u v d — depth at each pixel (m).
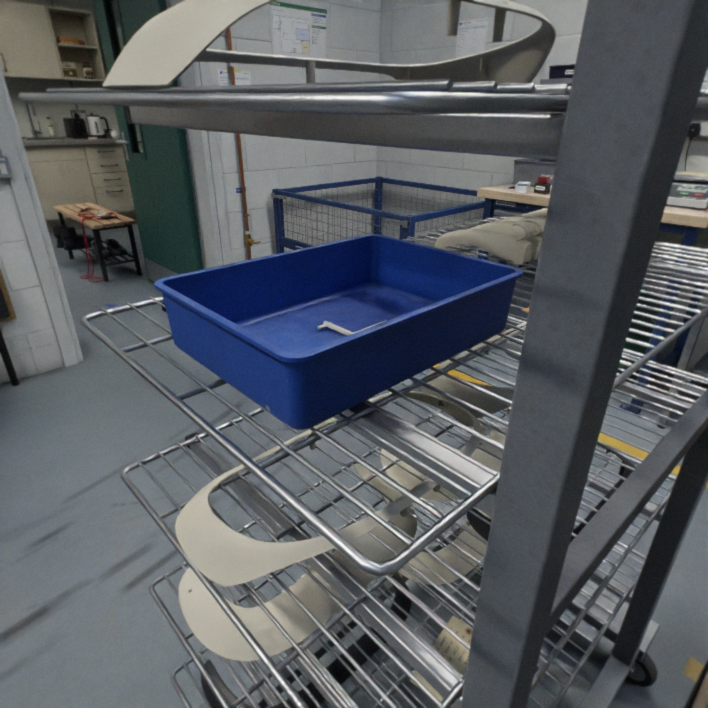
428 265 0.608
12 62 4.797
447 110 0.181
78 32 5.286
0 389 2.462
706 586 1.492
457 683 0.447
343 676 0.869
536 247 0.804
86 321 0.579
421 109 0.173
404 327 0.414
